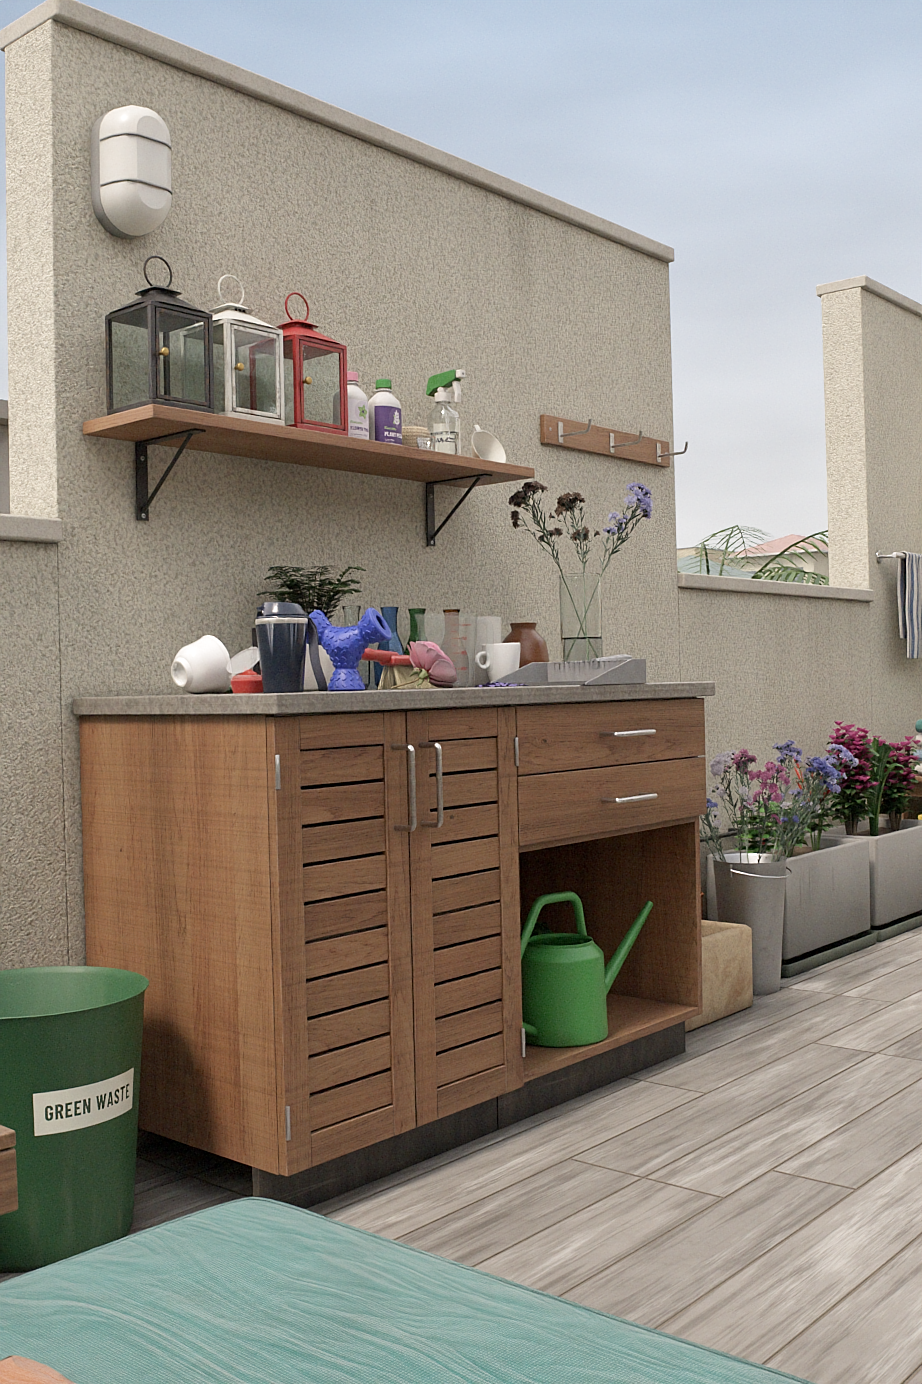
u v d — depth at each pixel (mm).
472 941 2303
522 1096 2485
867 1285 1756
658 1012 2832
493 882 2335
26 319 2317
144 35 2380
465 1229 1986
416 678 2477
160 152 2318
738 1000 3238
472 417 3083
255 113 2602
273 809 1964
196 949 2090
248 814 2001
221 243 2537
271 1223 1091
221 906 2047
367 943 2102
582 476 3403
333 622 2746
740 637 3995
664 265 3710
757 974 3414
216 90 2529
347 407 2546
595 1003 2599
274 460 2614
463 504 3056
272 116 2635
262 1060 1994
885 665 4776
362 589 2810
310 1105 2007
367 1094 2098
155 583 2416
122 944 2219
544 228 3299
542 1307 933
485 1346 872
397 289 2900
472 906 2334
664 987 2924
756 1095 2592
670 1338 889
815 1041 2972
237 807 2017
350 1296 950
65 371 2279
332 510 2748
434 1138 2302
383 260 2869
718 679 3895
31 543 2227
